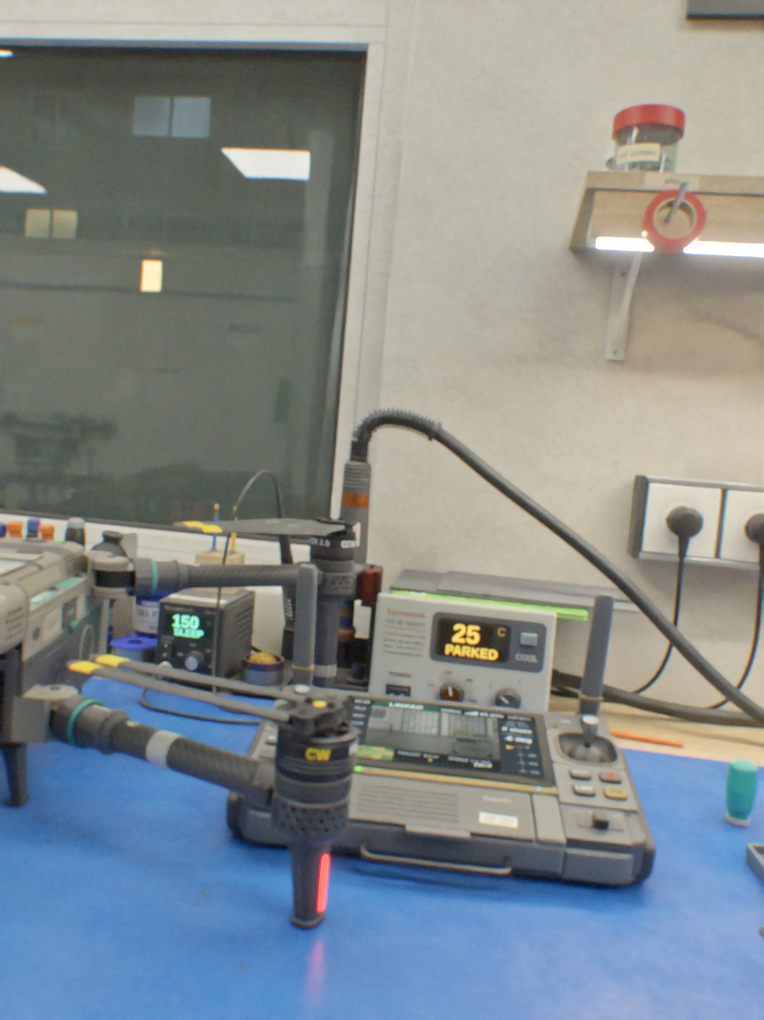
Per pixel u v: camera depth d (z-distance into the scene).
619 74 1.050
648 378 1.068
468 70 1.077
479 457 1.001
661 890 0.605
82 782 0.704
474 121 1.080
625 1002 0.474
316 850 0.511
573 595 0.993
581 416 1.083
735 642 1.072
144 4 1.213
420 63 1.086
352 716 0.726
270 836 0.608
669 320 1.060
